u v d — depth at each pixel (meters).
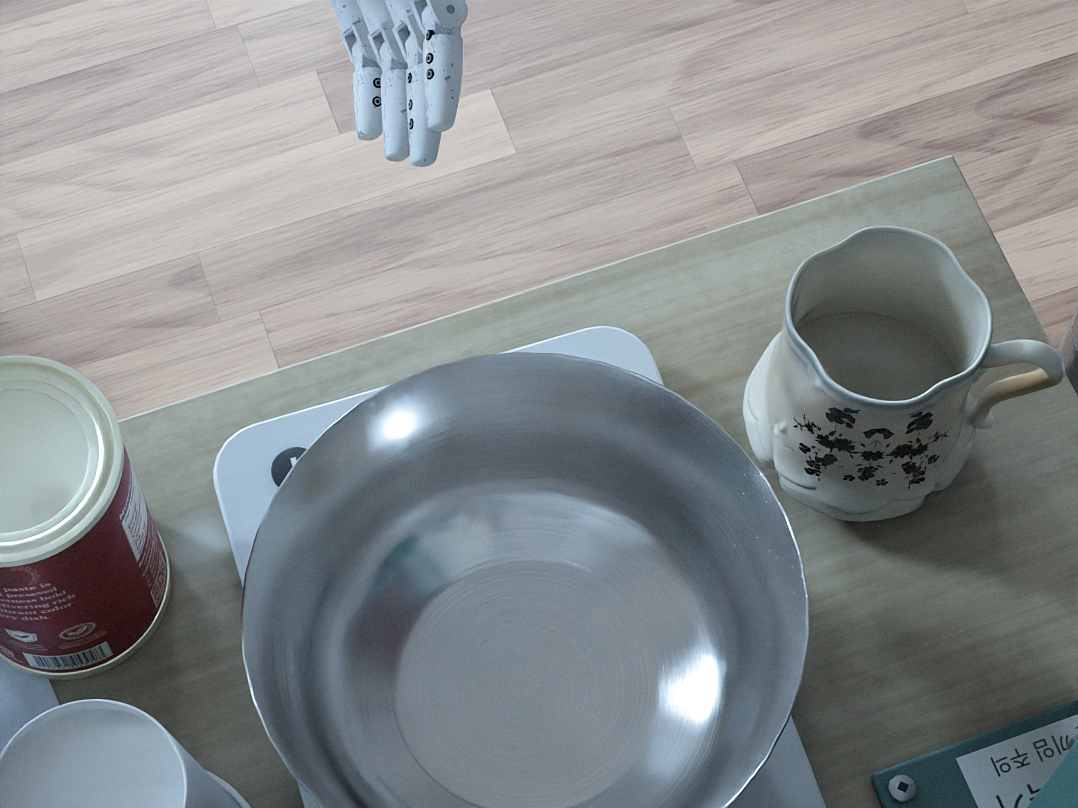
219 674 0.788
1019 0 1.883
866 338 0.828
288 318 1.754
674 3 1.883
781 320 0.848
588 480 0.777
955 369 0.800
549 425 0.759
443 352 0.843
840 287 0.787
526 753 0.754
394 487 0.763
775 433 0.785
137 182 1.809
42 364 0.715
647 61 1.858
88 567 0.714
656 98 1.842
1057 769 0.630
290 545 0.726
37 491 0.699
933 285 0.773
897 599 0.799
